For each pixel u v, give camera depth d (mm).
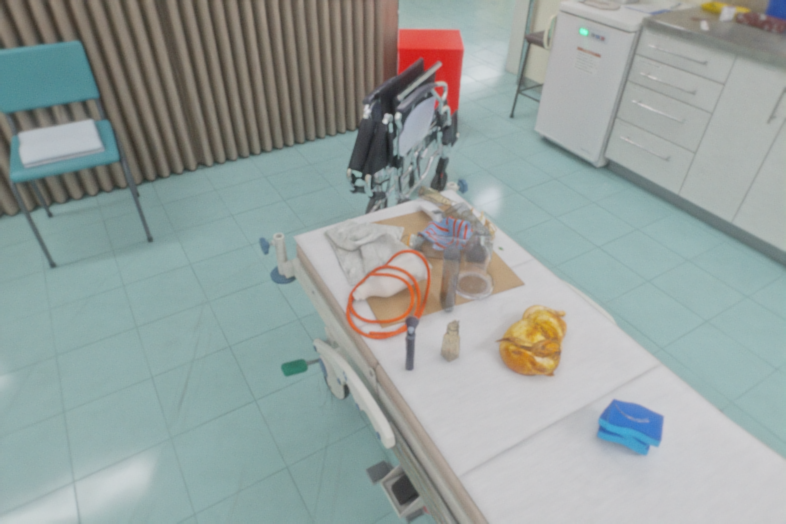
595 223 2743
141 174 2992
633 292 2332
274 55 3008
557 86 3151
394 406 1229
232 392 1896
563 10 2933
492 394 1191
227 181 3034
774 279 2411
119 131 2770
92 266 2433
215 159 3175
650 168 2866
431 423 1131
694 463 1061
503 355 1252
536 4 3847
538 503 998
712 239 2645
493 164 3222
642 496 1008
